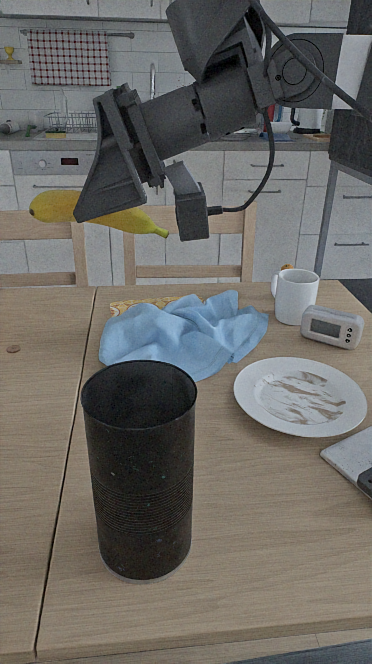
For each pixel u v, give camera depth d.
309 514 0.531
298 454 0.616
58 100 2.650
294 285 0.888
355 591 0.452
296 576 0.465
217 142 2.273
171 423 0.367
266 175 0.473
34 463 0.593
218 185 2.394
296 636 1.119
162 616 0.428
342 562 0.479
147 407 0.472
